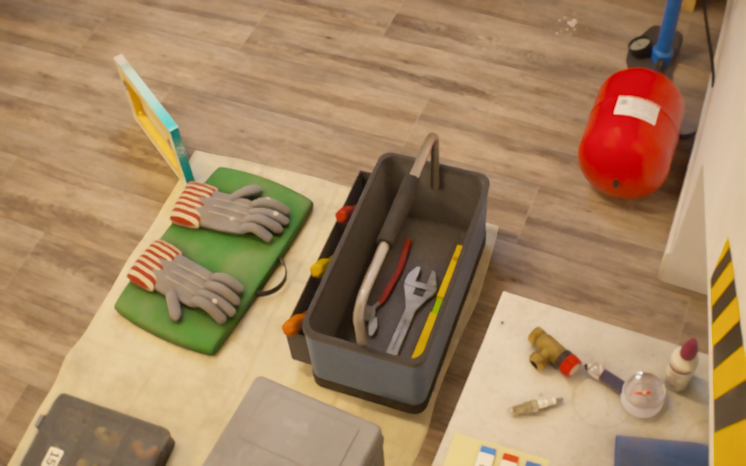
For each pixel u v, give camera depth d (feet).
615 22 7.764
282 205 6.481
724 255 2.390
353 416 4.952
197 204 6.543
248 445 4.882
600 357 4.051
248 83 7.547
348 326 6.089
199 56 7.782
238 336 6.128
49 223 6.796
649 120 6.195
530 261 6.355
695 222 5.617
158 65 7.749
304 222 6.633
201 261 6.379
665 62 7.344
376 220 6.368
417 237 6.483
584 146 6.339
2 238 6.738
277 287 6.252
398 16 7.938
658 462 3.696
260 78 7.574
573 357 3.947
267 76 7.583
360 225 6.003
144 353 6.086
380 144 7.066
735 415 1.414
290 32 7.892
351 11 8.012
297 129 7.208
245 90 7.500
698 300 6.086
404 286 6.200
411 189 5.401
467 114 7.203
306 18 7.990
